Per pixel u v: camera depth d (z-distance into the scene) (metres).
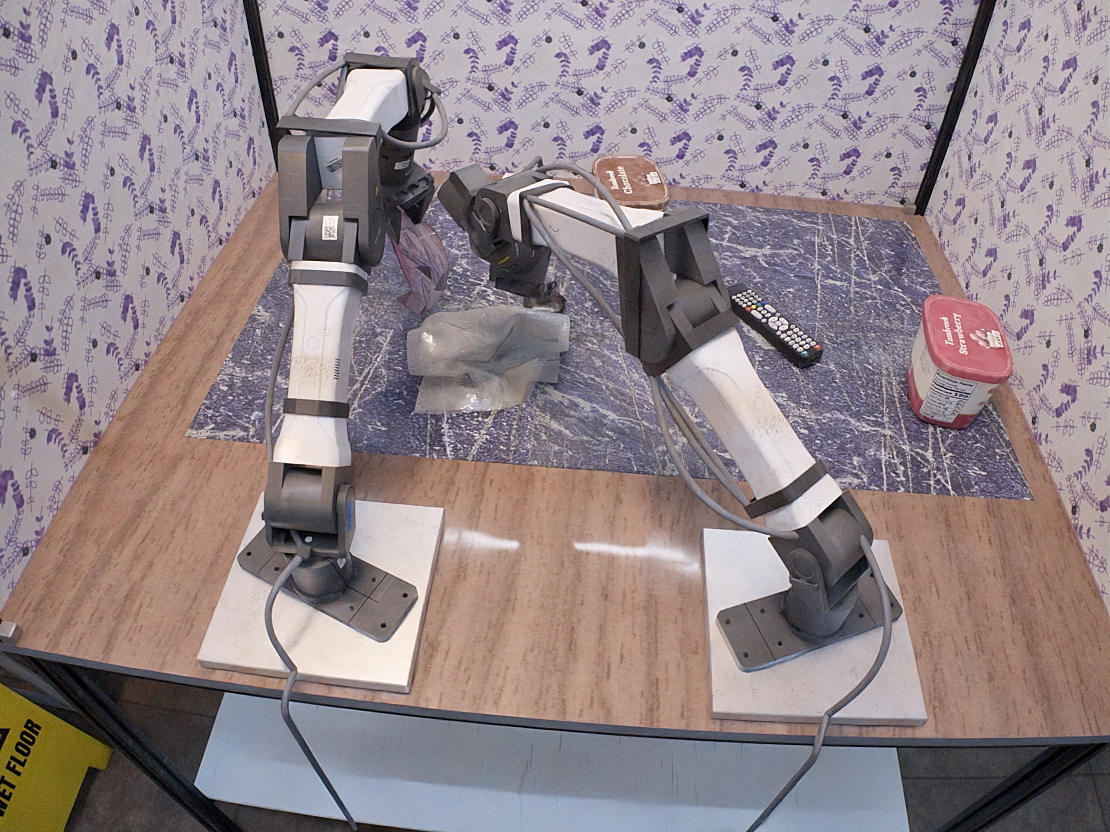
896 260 1.297
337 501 0.725
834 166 1.382
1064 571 0.847
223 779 1.258
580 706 0.738
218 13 1.152
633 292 0.695
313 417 0.717
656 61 1.277
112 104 0.912
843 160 1.371
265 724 1.334
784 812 1.239
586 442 0.981
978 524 0.897
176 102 1.068
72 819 1.383
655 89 1.314
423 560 0.832
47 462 0.856
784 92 1.292
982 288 1.173
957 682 0.751
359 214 0.711
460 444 0.975
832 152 1.362
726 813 1.240
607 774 1.289
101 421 0.966
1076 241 0.914
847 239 1.338
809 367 1.091
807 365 1.088
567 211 0.720
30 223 0.788
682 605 0.819
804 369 1.088
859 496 0.927
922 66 1.225
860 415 1.025
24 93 0.745
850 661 0.752
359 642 0.761
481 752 1.314
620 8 1.217
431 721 1.351
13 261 0.767
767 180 1.418
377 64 0.831
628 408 1.025
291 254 0.720
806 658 0.755
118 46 0.904
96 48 0.859
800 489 0.688
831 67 1.249
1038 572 0.846
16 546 0.805
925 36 1.187
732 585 0.816
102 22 0.861
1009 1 1.068
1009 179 1.090
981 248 1.179
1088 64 0.872
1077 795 1.436
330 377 0.721
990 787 1.464
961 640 0.786
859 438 0.995
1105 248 0.851
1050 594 0.825
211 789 1.244
